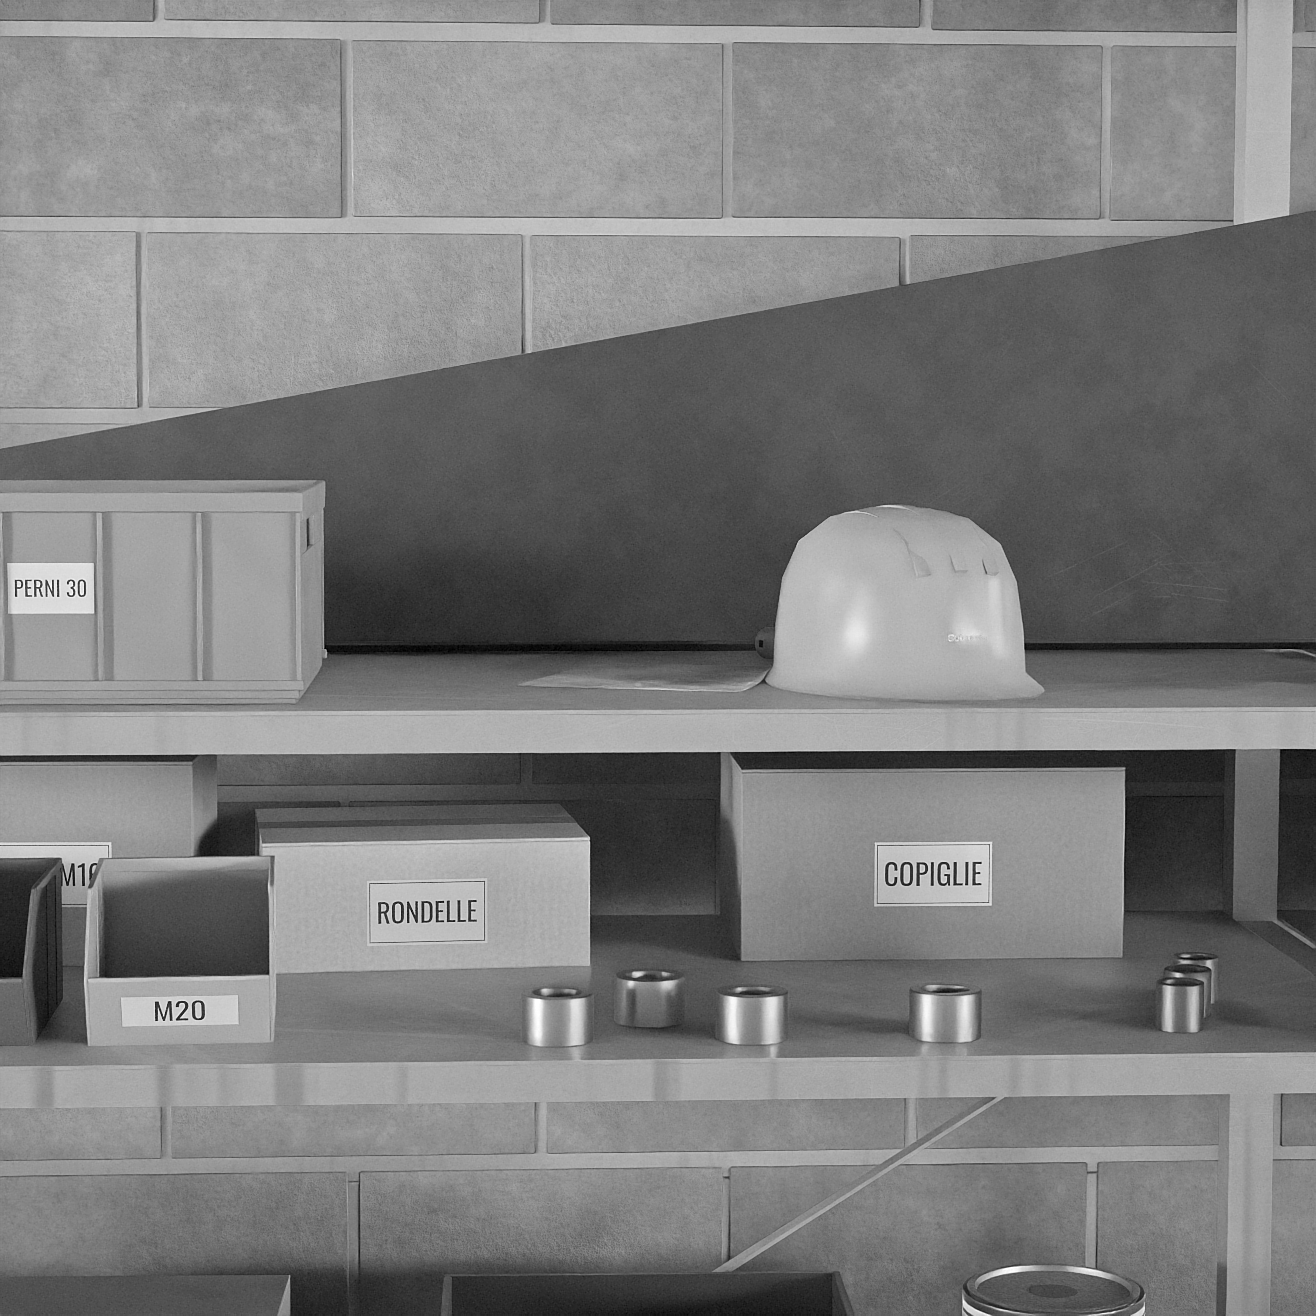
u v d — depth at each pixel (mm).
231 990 2616
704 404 3151
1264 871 3276
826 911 3023
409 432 3128
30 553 2579
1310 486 3175
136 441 3110
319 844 2951
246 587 2588
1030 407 3171
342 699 2642
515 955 2986
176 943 2831
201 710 2553
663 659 3021
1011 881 3032
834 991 2877
